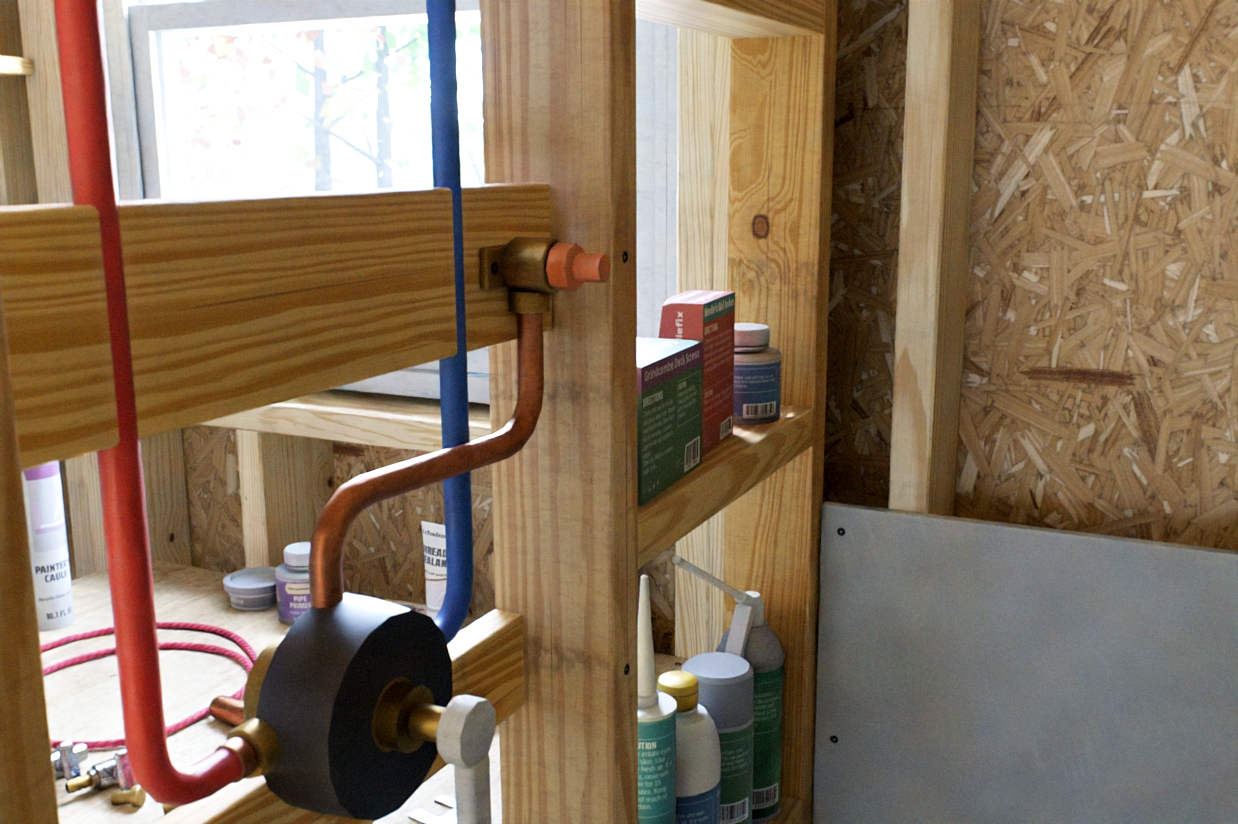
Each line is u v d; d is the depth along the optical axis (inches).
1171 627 41.93
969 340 49.11
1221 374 45.37
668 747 37.13
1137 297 46.12
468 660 29.70
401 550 63.74
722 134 46.18
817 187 43.43
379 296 23.64
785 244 44.33
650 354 33.66
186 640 53.15
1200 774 42.44
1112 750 43.59
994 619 44.55
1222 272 44.72
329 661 21.88
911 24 42.48
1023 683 44.53
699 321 36.80
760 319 45.29
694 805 39.31
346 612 22.88
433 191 24.96
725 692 42.02
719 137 46.25
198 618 55.65
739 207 44.82
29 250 16.61
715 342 38.03
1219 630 41.28
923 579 45.43
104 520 18.66
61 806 39.68
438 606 51.83
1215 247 44.66
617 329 29.60
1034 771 44.98
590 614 31.10
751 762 43.37
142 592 18.86
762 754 45.82
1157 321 45.97
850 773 48.22
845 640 47.24
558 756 32.38
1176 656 42.04
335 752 21.64
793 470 45.85
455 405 26.46
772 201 44.24
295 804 22.78
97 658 51.29
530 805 33.09
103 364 17.88
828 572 47.01
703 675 42.29
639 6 33.74
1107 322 46.74
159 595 58.57
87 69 17.18
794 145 43.50
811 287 44.21
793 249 44.24
